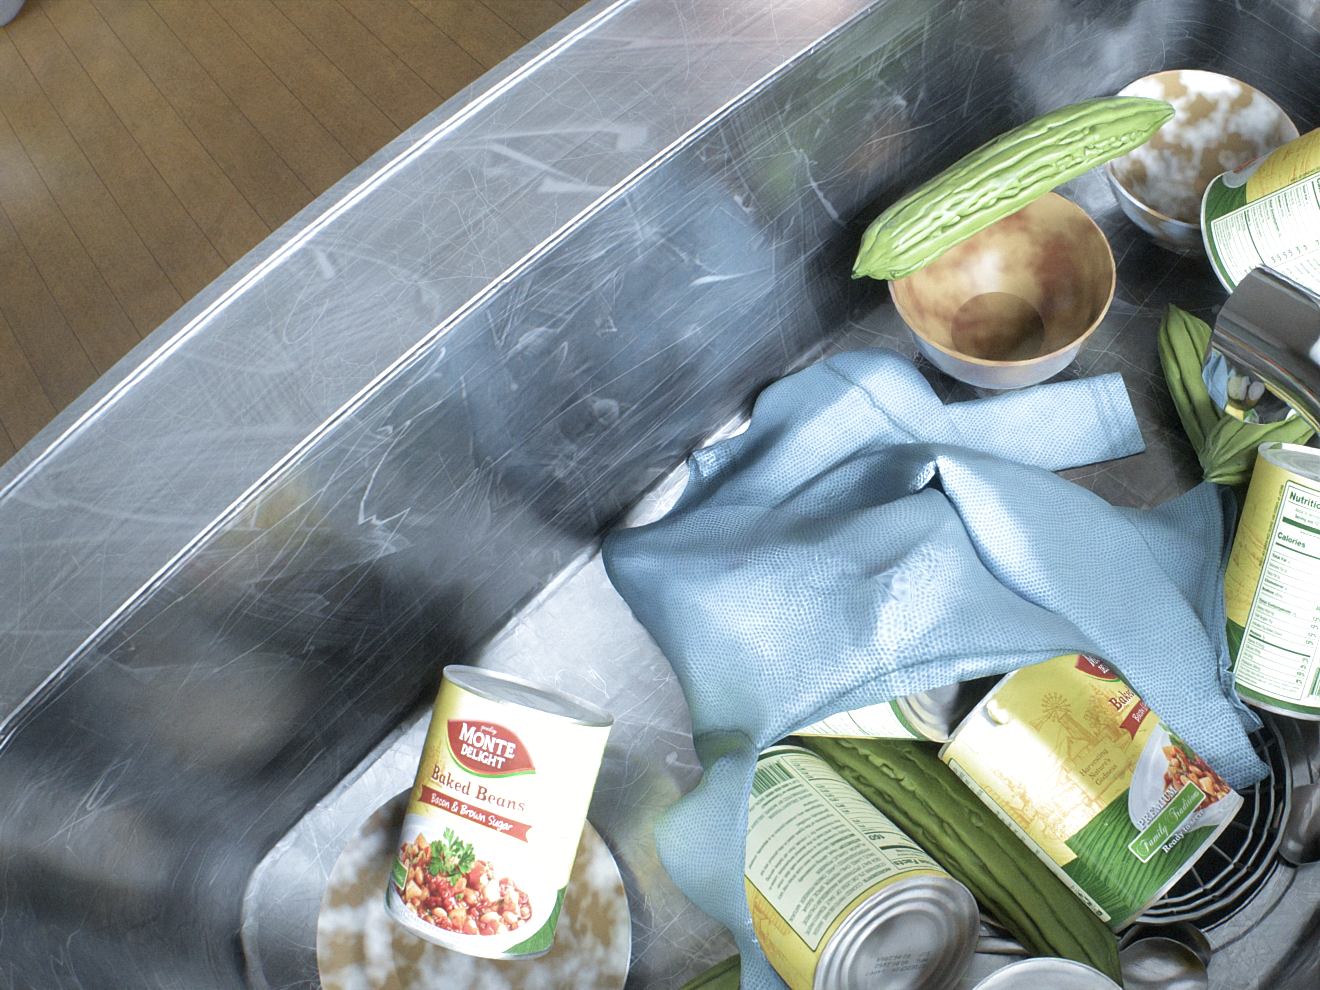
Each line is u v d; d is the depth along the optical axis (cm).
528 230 45.3
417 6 168.2
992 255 65.3
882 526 48.5
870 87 54.9
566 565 58.4
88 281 143.9
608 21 50.6
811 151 54.5
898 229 56.8
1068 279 64.4
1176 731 52.3
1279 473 50.9
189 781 44.6
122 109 158.4
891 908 42.7
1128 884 45.6
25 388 135.9
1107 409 63.9
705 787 47.8
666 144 47.4
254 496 39.9
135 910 42.4
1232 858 54.0
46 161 153.6
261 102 159.0
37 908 36.5
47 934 36.4
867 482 57.7
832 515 56.6
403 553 48.4
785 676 46.8
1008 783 47.2
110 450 40.2
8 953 33.5
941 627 45.5
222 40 165.0
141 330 140.6
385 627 50.0
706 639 49.0
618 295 50.1
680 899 52.0
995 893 48.9
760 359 61.6
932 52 56.9
